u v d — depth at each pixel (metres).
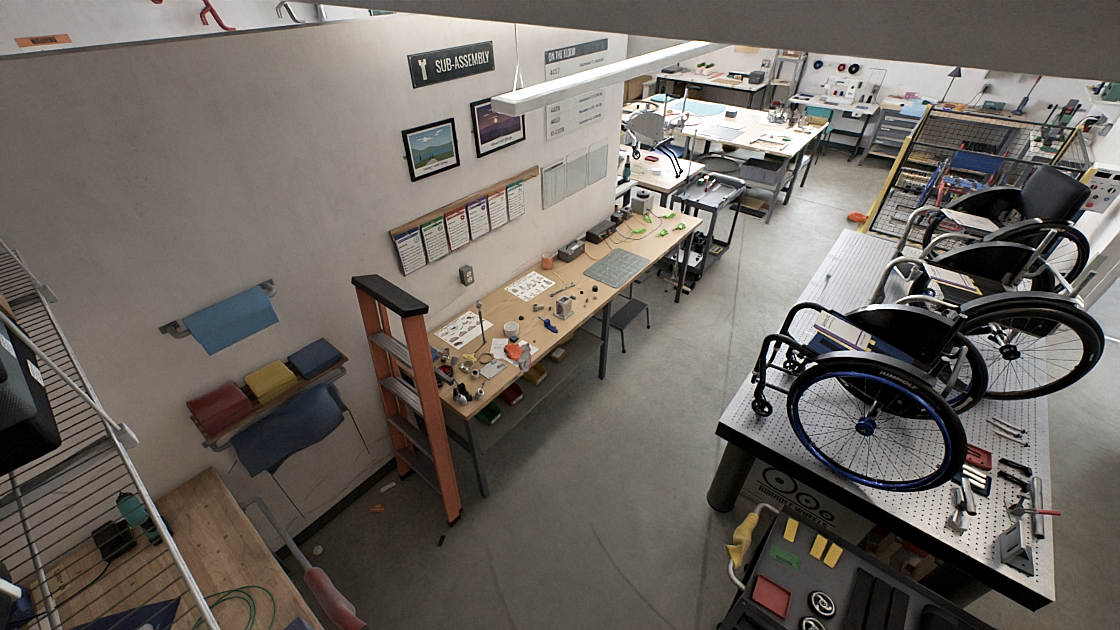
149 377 1.617
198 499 1.789
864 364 1.649
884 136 6.439
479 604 2.283
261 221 1.700
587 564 2.427
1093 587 2.319
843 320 1.993
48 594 0.550
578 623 2.214
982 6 0.612
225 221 1.608
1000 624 2.196
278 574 1.570
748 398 2.244
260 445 1.961
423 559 2.455
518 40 2.304
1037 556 1.651
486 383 2.311
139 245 1.448
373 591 2.334
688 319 4.035
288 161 1.691
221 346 1.641
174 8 3.807
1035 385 2.295
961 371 2.375
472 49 2.112
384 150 1.973
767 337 1.963
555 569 2.409
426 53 1.943
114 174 1.337
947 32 0.645
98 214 1.344
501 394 2.769
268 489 2.203
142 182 1.393
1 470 0.662
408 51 1.881
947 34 0.646
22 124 1.166
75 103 1.222
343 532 2.574
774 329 3.918
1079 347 3.709
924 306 2.558
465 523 2.608
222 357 1.786
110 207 1.359
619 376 3.500
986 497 1.829
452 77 2.088
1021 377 2.338
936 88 6.321
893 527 1.810
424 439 2.365
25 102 1.155
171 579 1.560
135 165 1.365
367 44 1.744
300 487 2.354
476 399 2.222
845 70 6.865
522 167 2.705
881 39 0.693
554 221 3.184
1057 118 5.053
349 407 2.397
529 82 2.477
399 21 1.804
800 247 4.994
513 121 2.489
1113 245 3.439
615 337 3.855
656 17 0.886
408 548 2.501
